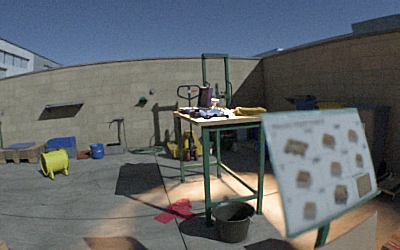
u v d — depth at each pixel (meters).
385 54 2.110
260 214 1.877
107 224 1.748
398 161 2.036
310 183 0.536
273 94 5.132
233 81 5.281
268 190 2.385
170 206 2.148
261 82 5.482
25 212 1.686
